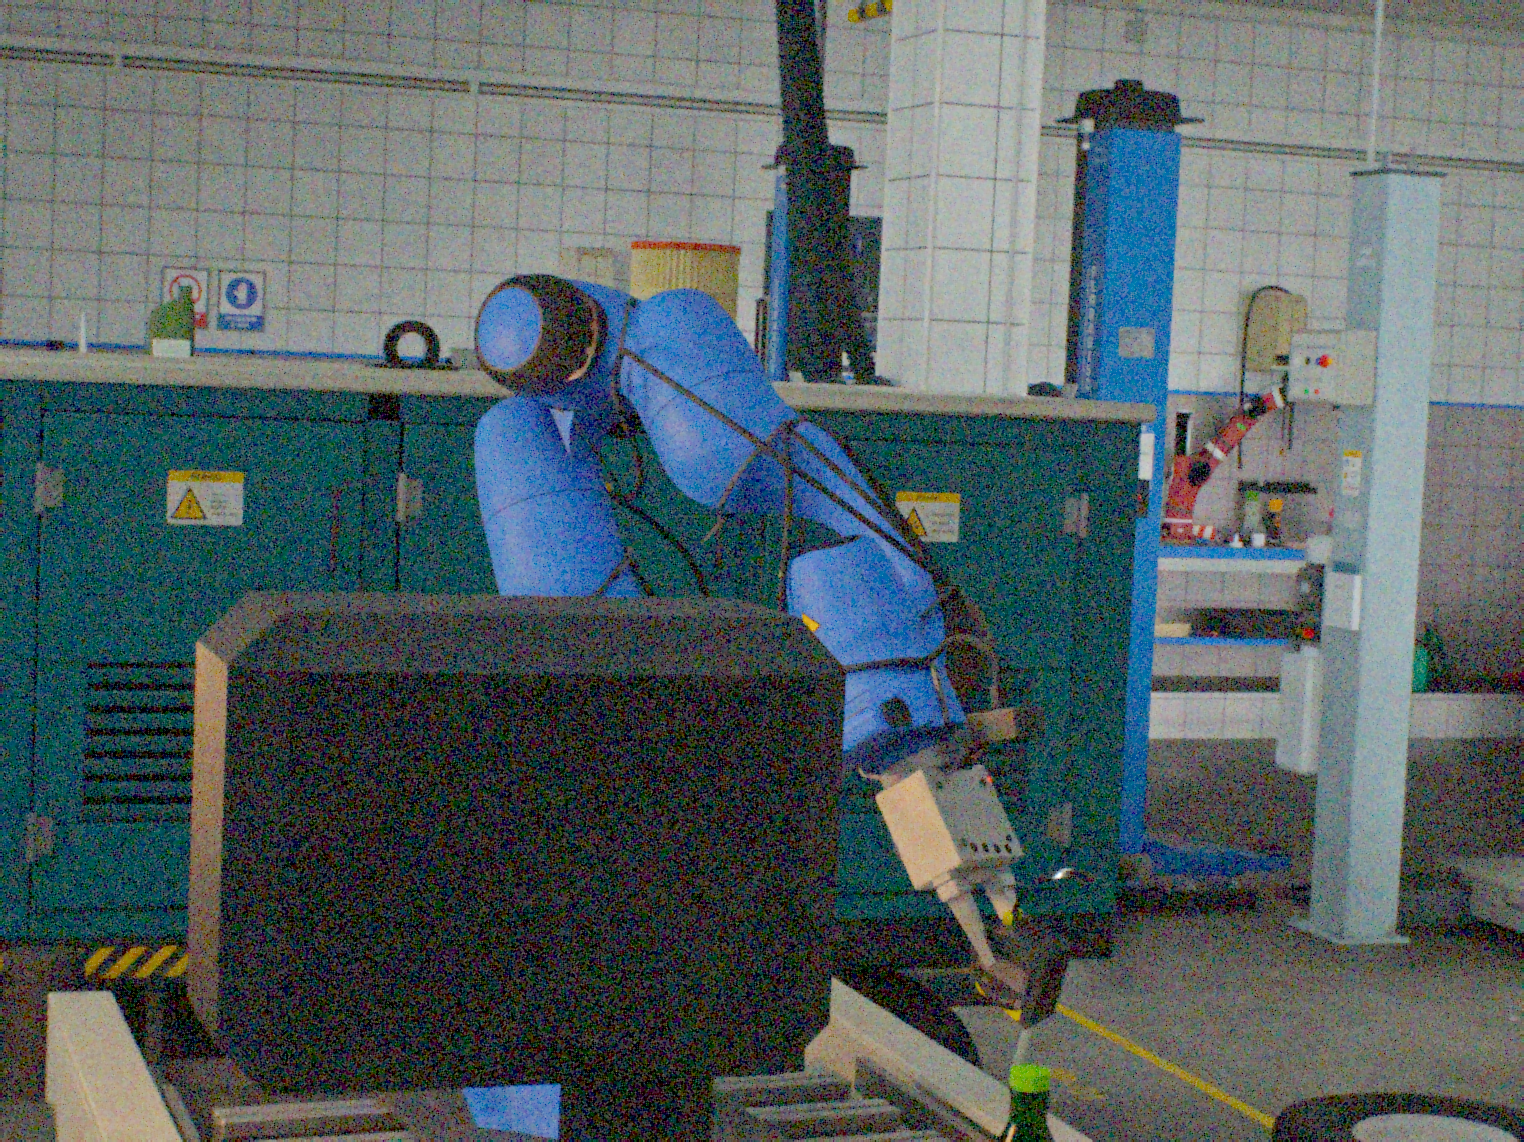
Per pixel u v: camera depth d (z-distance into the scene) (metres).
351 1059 0.513
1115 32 13.264
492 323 2.318
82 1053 2.493
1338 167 13.711
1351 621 8.284
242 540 4.559
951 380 7.849
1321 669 8.557
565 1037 0.524
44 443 4.447
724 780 0.530
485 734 0.514
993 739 2.042
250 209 12.016
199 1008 0.534
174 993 4.850
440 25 12.217
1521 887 8.303
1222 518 13.663
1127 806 8.699
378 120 12.164
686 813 0.528
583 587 2.338
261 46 11.974
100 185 11.804
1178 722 12.912
